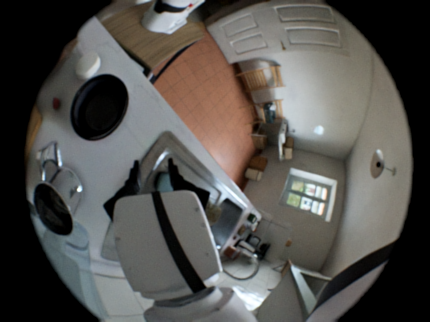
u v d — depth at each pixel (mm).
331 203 1528
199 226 93
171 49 246
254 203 2423
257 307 230
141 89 189
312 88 1144
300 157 2413
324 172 1871
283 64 1121
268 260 1096
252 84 1826
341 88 714
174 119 285
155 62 234
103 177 169
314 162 2134
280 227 1306
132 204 85
